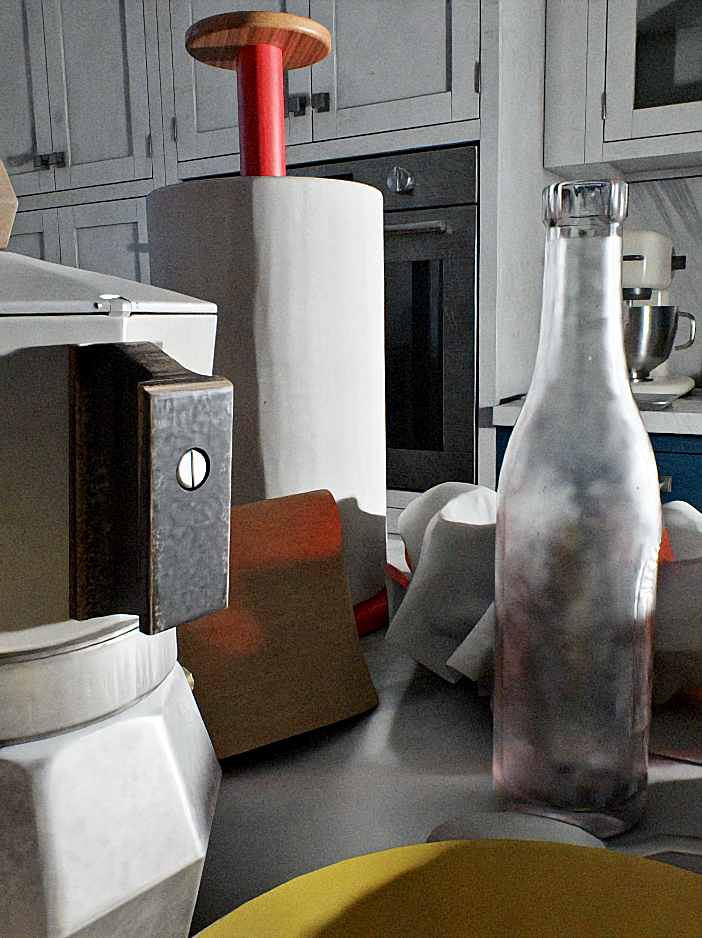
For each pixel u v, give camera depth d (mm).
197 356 200
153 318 177
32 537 170
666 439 1535
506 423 1654
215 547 169
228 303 427
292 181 417
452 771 324
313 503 399
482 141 1614
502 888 178
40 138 2189
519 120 1694
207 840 211
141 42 1977
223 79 1890
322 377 440
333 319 439
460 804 302
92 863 186
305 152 1808
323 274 432
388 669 420
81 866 184
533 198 1806
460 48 1605
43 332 160
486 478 1724
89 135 2114
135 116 2022
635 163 1923
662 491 1550
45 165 2192
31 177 2229
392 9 1667
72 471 168
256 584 360
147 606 159
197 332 198
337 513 405
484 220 1637
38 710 181
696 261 2005
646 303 1886
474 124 1616
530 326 1849
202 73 1916
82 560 172
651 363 1737
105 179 2102
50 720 183
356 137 1743
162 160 2003
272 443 438
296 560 377
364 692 374
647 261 1695
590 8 1744
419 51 1654
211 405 160
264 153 467
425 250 1703
